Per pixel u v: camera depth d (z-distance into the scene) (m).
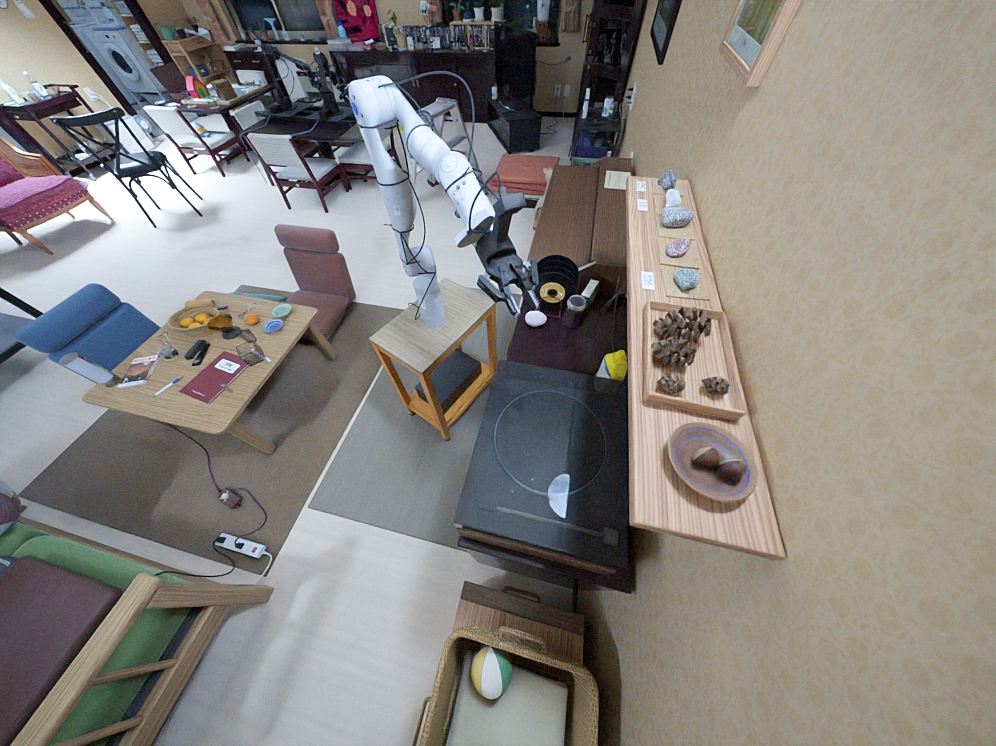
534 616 0.924
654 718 0.536
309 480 1.593
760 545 0.341
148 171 2.819
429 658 1.190
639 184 0.821
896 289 0.276
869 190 0.318
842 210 0.345
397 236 0.966
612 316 1.183
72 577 0.975
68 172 3.777
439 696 0.686
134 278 2.623
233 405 1.413
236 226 3.060
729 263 0.559
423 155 0.672
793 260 0.405
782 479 0.361
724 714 0.384
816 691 0.282
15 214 2.607
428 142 0.663
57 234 3.072
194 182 3.661
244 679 1.171
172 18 4.477
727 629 0.404
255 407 1.853
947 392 0.229
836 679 0.268
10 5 3.247
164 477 1.624
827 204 0.367
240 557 1.402
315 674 1.173
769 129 0.511
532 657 0.690
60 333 1.626
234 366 1.529
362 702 1.127
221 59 4.996
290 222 3.074
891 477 0.254
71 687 0.752
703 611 0.458
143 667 0.898
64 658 0.868
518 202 0.514
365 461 1.640
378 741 1.071
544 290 1.134
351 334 2.173
